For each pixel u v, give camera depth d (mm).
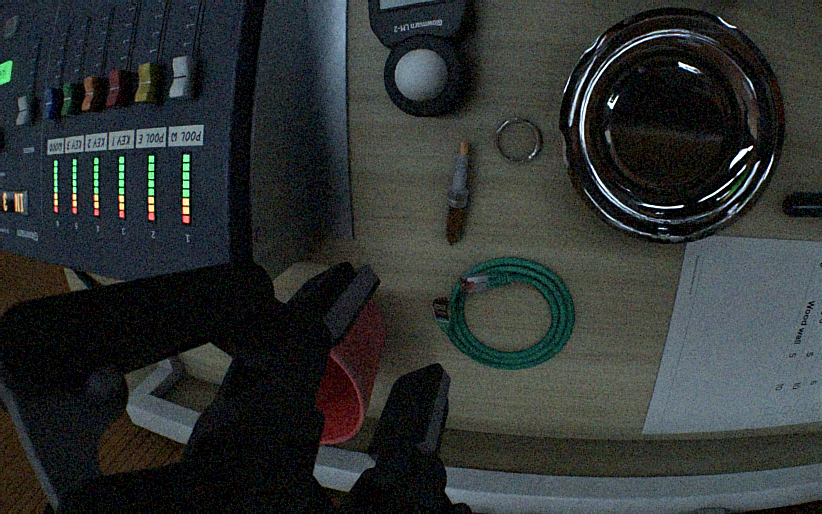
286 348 80
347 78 271
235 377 83
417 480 99
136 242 214
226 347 82
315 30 256
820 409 359
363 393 255
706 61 241
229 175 206
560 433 381
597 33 252
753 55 218
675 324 327
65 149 207
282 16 222
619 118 259
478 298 329
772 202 285
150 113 201
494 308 332
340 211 306
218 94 198
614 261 311
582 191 257
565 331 332
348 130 285
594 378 353
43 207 216
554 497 298
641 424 372
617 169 273
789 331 325
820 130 261
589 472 342
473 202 300
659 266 310
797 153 270
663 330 331
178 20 191
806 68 246
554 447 370
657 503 297
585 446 372
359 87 273
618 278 316
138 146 204
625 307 325
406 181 297
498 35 256
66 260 221
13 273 563
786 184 279
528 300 327
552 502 300
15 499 188
